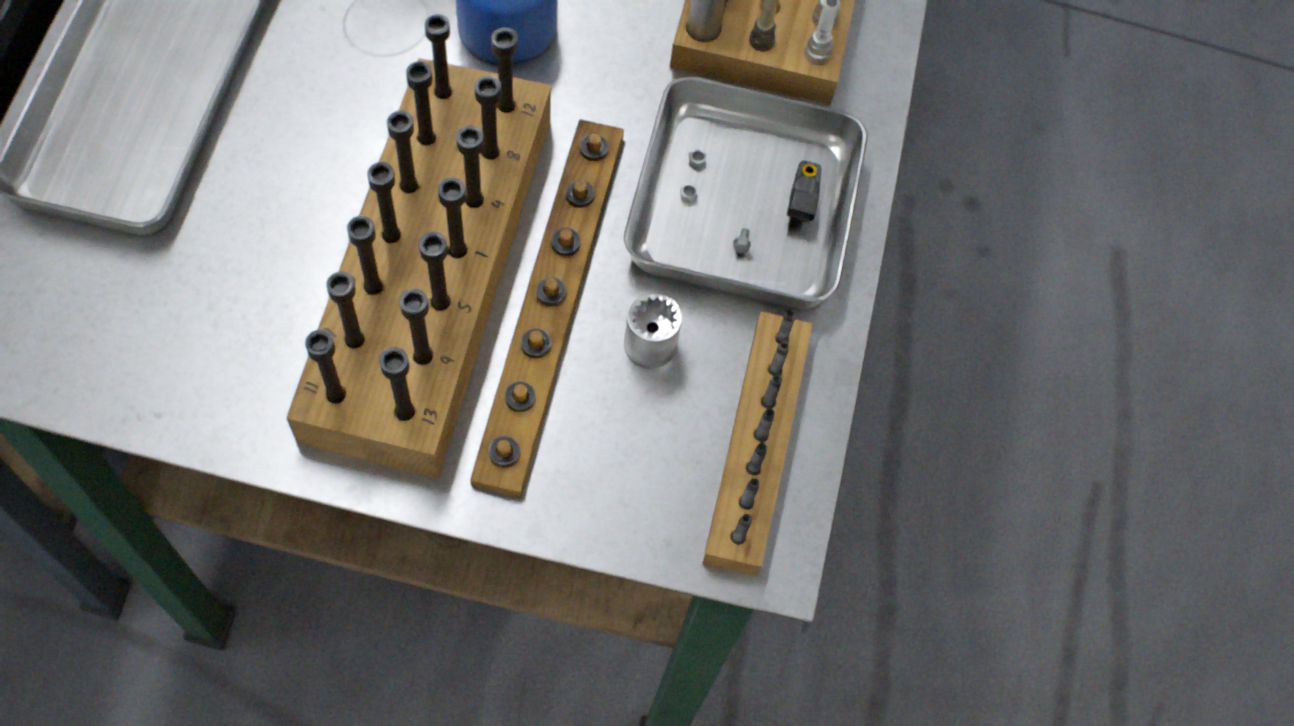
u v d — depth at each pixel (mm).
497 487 949
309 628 1764
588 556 946
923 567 1844
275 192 1038
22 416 958
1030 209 2069
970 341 1977
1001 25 2200
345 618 1772
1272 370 1991
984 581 1842
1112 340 1992
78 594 1683
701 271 1029
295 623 1765
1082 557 1862
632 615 1369
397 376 858
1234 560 1872
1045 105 2145
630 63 1101
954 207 2061
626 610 1371
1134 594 1846
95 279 1002
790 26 1088
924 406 1934
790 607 940
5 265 1002
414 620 1777
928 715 1768
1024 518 1879
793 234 1046
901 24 1134
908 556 1849
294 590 1781
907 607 1822
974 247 2037
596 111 1082
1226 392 1972
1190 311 2020
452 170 1002
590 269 1029
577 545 948
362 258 918
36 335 982
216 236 1021
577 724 1739
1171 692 1795
